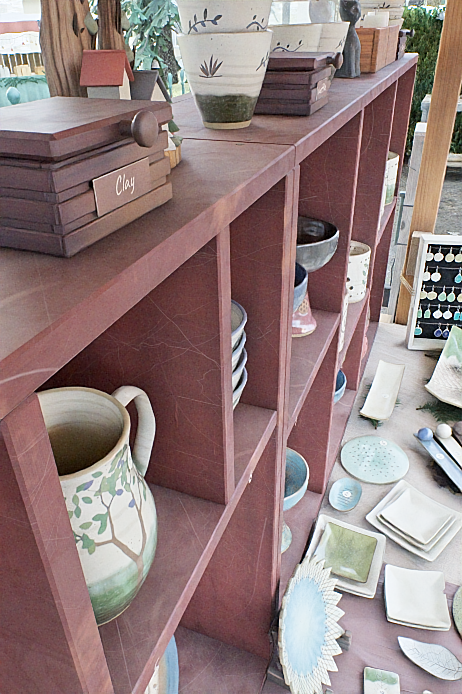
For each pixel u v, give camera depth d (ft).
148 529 1.140
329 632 2.716
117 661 1.140
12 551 0.719
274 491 2.057
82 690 0.874
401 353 5.144
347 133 2.409
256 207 1.508
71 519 1.003
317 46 2.150
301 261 2.384
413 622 2.816
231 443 1.420
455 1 4.144
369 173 3.639
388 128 3.459
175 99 2.256
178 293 1.188
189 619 2.764
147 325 1.267
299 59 1.748
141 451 1.318
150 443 1.310
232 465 1.467
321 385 3.146
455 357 4.884
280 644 2.300
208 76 1.550
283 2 15.493
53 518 0.698
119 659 1.143
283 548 3.202
